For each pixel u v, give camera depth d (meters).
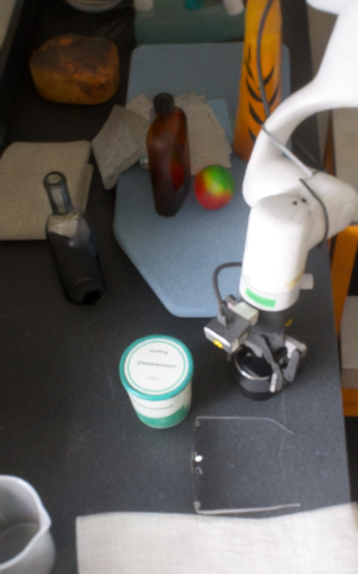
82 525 0.982
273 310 0.918
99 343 1.151
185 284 1.143
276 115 0.892
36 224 1.258
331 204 0.873
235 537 0.959
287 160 0.923
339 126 1.399
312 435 1.037
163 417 1.024
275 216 0.841
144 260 1.176
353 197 0.897
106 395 1.096
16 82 1.527
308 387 1.081
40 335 1.167
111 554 0.957
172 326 1.160
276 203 0.858
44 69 1.436
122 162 1.288
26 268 1.249
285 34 1.580
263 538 0.956
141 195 1.260
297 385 1.084
